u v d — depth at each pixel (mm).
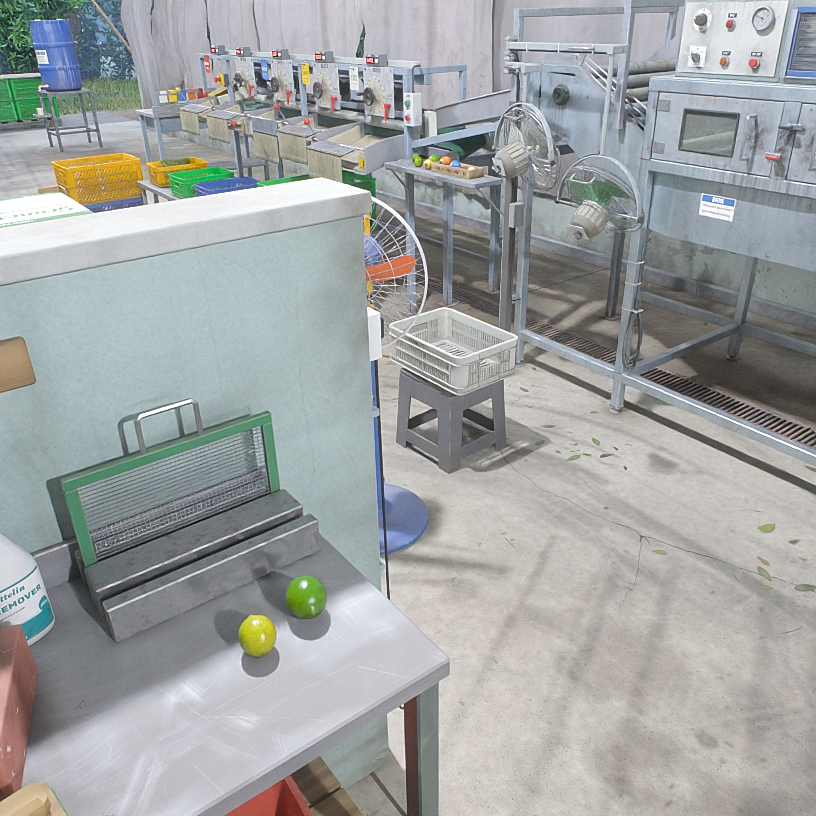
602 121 2827
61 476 994
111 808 741
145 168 8415
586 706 1845
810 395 3272
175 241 956
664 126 2581
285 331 1120
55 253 875
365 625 954
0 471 943
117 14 19937
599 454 2877
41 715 841
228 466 1073
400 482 2734
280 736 811
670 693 1875
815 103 2167
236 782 763
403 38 5785
